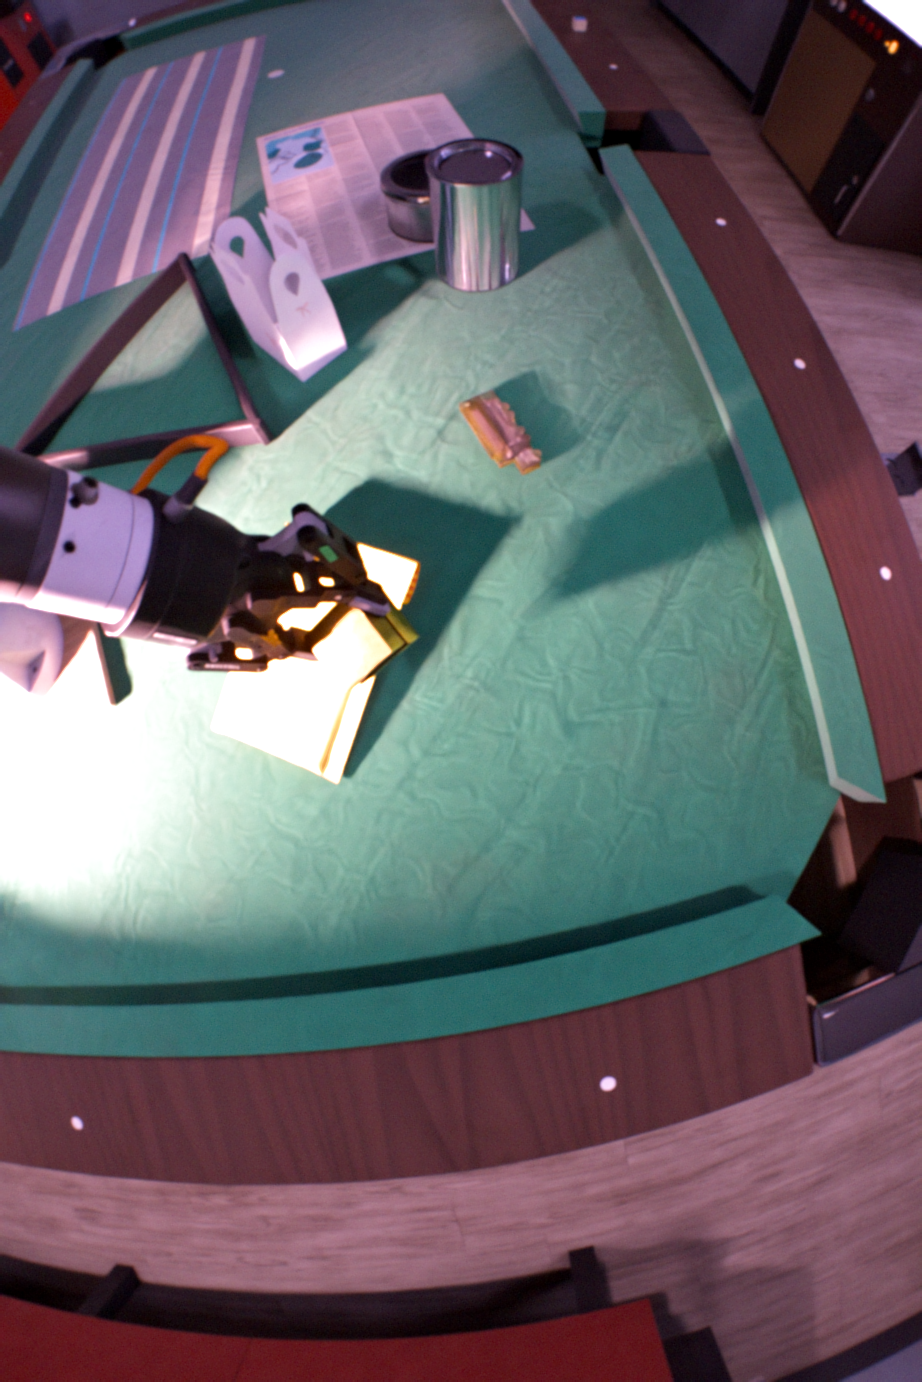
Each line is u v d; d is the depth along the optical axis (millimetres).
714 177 516
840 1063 1062
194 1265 883
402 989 349
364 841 402
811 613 411
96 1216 885
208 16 652
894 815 482
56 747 400
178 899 384
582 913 399
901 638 409
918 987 354
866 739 392
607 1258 951
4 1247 818
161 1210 911
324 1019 340
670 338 501
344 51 627
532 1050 341
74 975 364
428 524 450
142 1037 326
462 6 681
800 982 355
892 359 1455
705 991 353
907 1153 1010
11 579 152
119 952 372
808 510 427
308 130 566
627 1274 941
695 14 1687
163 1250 884
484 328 492
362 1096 329
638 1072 340
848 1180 996
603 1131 330
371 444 462
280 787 406
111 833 390
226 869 392
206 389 470
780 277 483
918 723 396
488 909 397
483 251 448
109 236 518
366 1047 338
